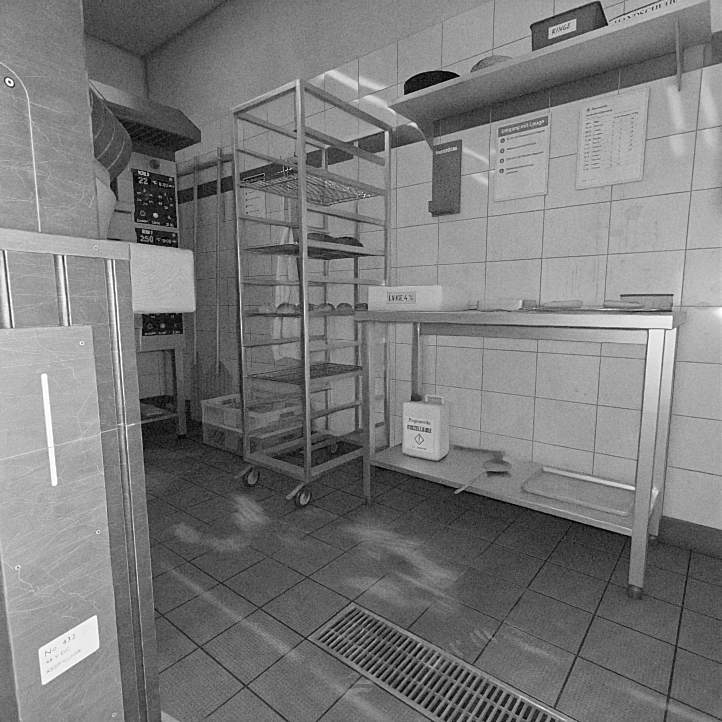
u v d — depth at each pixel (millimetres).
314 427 2903
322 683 1099
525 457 2055
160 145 2730
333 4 2462
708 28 1435
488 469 1850
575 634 1258
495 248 2040
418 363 2278
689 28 1434
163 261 539
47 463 356
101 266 386
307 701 1049
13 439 335
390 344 2460
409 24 2193
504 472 1867
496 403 2115
